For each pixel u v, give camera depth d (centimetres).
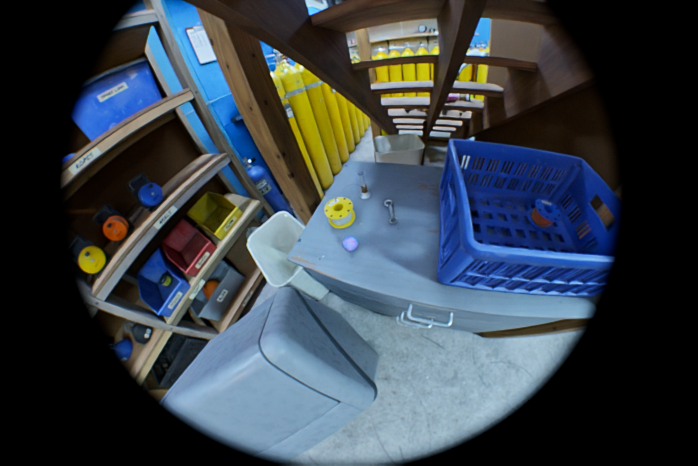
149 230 41.6
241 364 14.4
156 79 51.5
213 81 91.9
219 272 101.8
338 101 171.4
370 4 26.9
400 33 223.5
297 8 27.9
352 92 65.3
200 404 9.1
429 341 61.1
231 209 94.6
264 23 22.3
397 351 61.7
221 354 18.2
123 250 32.2
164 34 30.5
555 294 14.4
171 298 47.1
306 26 32.6
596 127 15.2
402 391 45.7
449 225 29.0
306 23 32.3
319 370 17.4
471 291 23.7
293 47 31.1
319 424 13.8
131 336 33.6
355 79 66.6
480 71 165.4
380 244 37.1
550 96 26.9
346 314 83.0
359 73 70.0
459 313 28.9
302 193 56.3
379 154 113.5
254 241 81.5
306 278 67.6
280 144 43.9
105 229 30.2
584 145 20.0
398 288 28.7
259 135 42.1
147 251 61.3
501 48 55.2
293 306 31.3
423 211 41.0
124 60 32.2
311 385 15.9
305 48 34.7
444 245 29.2
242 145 129.8
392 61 54.9
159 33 30.3
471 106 90.5
